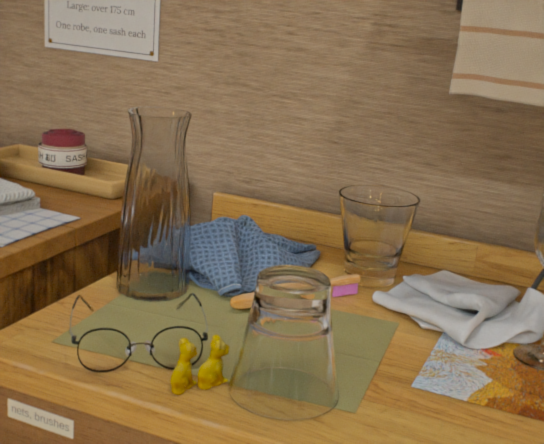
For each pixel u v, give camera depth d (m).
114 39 1.192
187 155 1.194
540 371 0.793
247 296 0.871
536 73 0.736
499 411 0.713
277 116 1.122
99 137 1.248
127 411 0.688
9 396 0.769
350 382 0.740
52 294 0.937
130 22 1.175
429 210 1.070
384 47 1.040
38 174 1.111
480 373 0.779
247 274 0.950
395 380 0.753
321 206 1.129
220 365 0.712
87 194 1.088
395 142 1.065
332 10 1.055
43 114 1.279
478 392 0.741
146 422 0.683
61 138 1.113
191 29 1.141
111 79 1.214
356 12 1.043
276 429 0.655
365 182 1.095
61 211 1.006
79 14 1.206
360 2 1.038
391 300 0.911
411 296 0.947
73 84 1.243
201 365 0.707
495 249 1.024
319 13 1.063
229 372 0.740
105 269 1.031
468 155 1.032
